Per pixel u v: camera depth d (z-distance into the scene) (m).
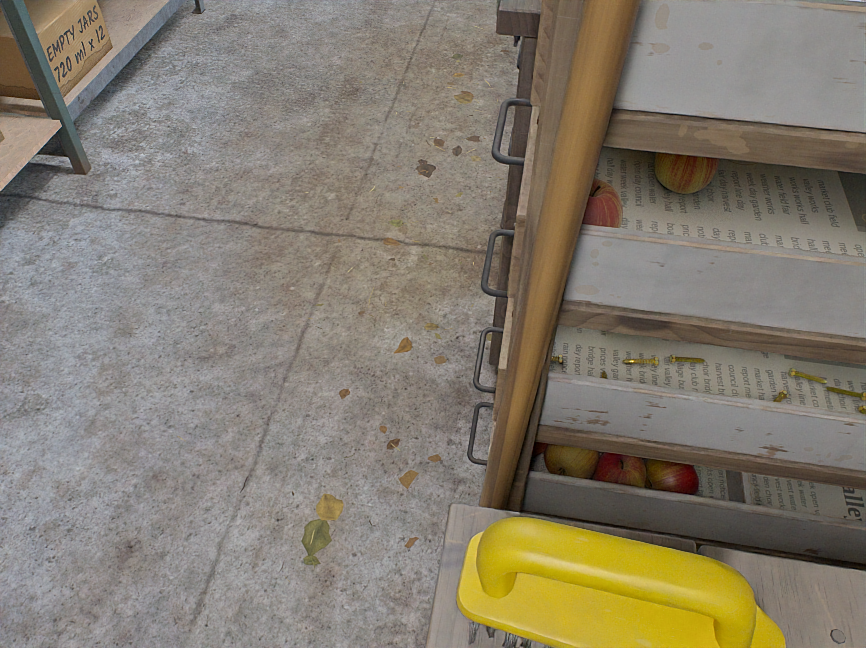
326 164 2.117
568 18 0.436
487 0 2.877
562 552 0.333
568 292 0.661
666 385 0.843
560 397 0.776
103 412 1.514
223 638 1.208
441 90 2.407
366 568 1.293
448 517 0.436
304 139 2.203
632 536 0.428
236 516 1.358
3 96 2.085
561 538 0.337
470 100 2.364
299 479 1.413
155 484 1.401
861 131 0.503
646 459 1.008
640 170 0.790
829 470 0.786
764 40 0.469
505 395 0.619
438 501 1.384
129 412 1.515
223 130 2.231
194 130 2.229
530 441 0.768
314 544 1.321
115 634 1.210
